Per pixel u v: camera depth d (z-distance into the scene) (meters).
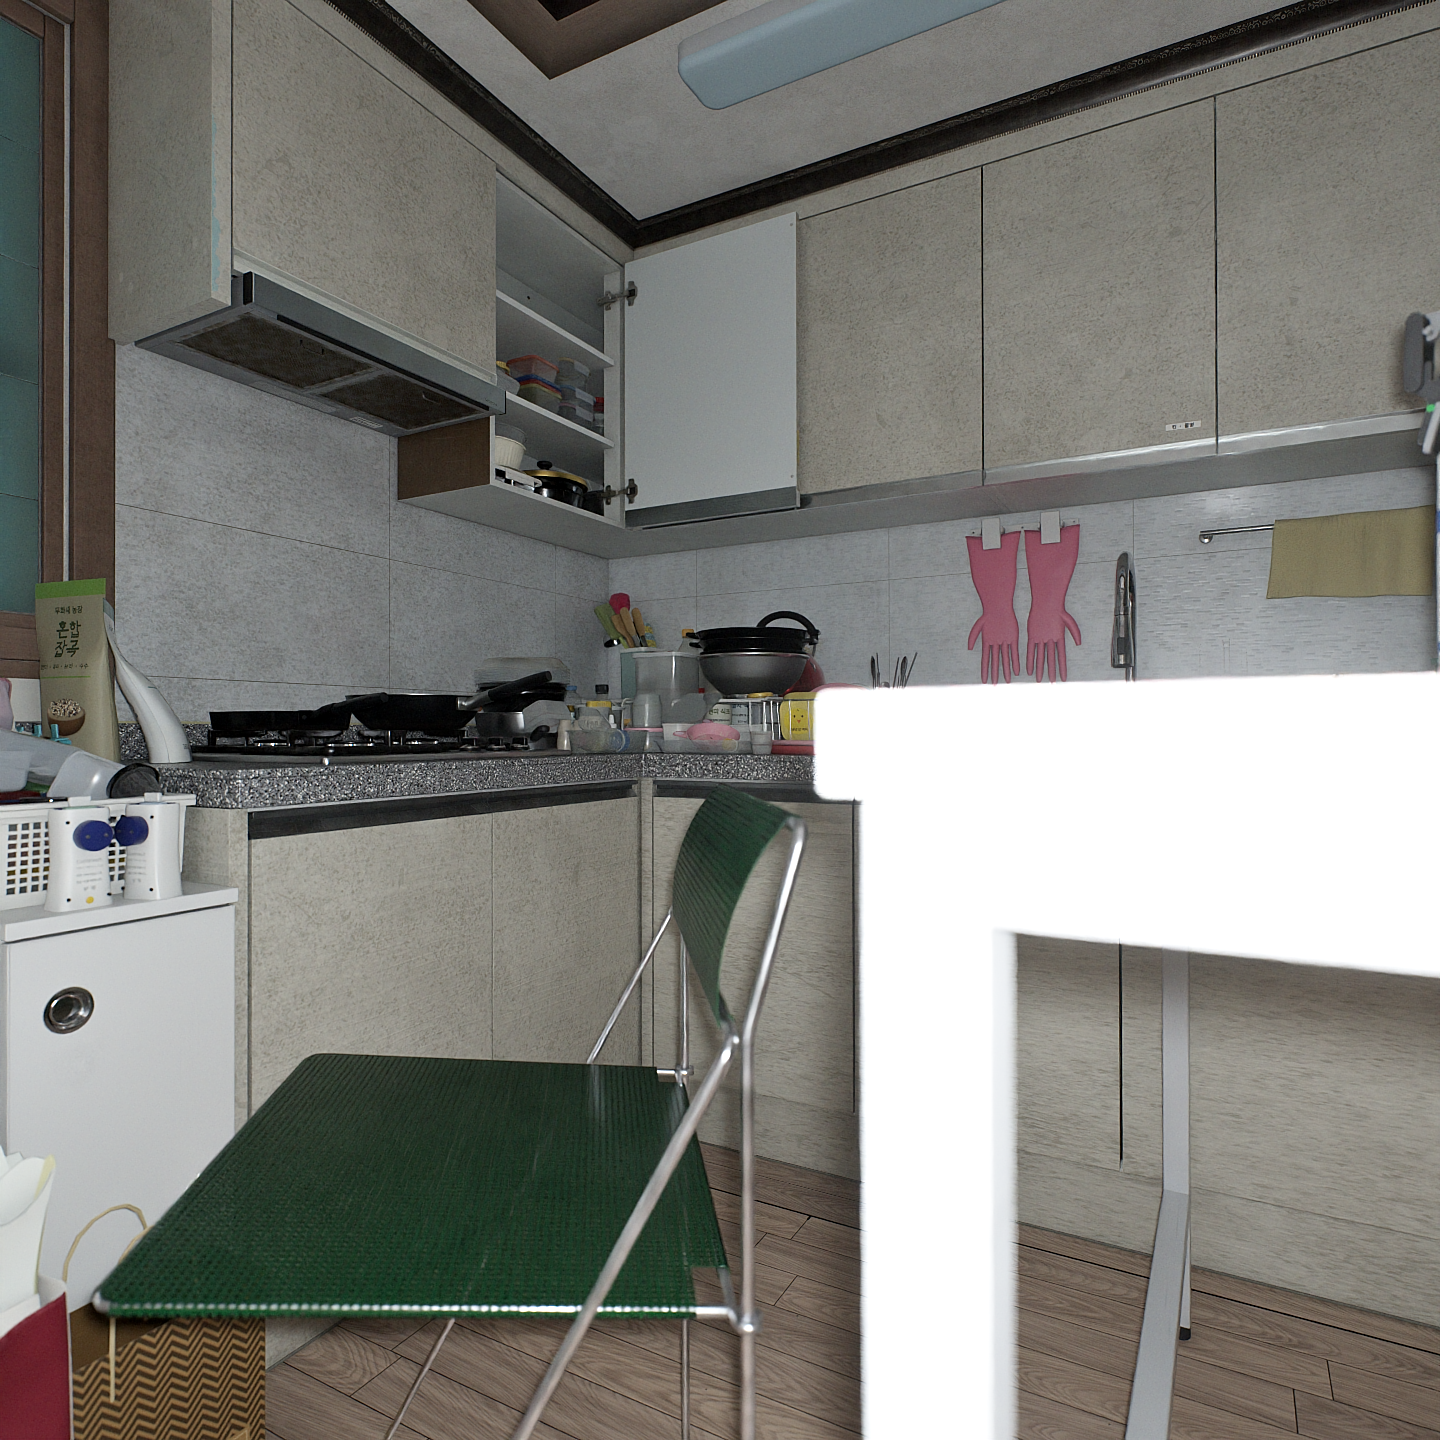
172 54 1.474
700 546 2.655
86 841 1.011
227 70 1.444
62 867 1.010
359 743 1.541
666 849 1.958
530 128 2.002
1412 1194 1.329
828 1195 1.753
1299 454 1.781
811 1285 1.468
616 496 2.414
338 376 1.761
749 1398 0.631
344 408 1.924
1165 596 2.089
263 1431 1.054
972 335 1.997
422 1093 0.953
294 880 1.253
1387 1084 1.344
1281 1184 1.408
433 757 1.565
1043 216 1.926
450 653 2.270
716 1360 1.294
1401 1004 1.336
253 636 1.811
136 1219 1.051
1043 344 1.925
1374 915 0.204
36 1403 0.772
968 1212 0.248
